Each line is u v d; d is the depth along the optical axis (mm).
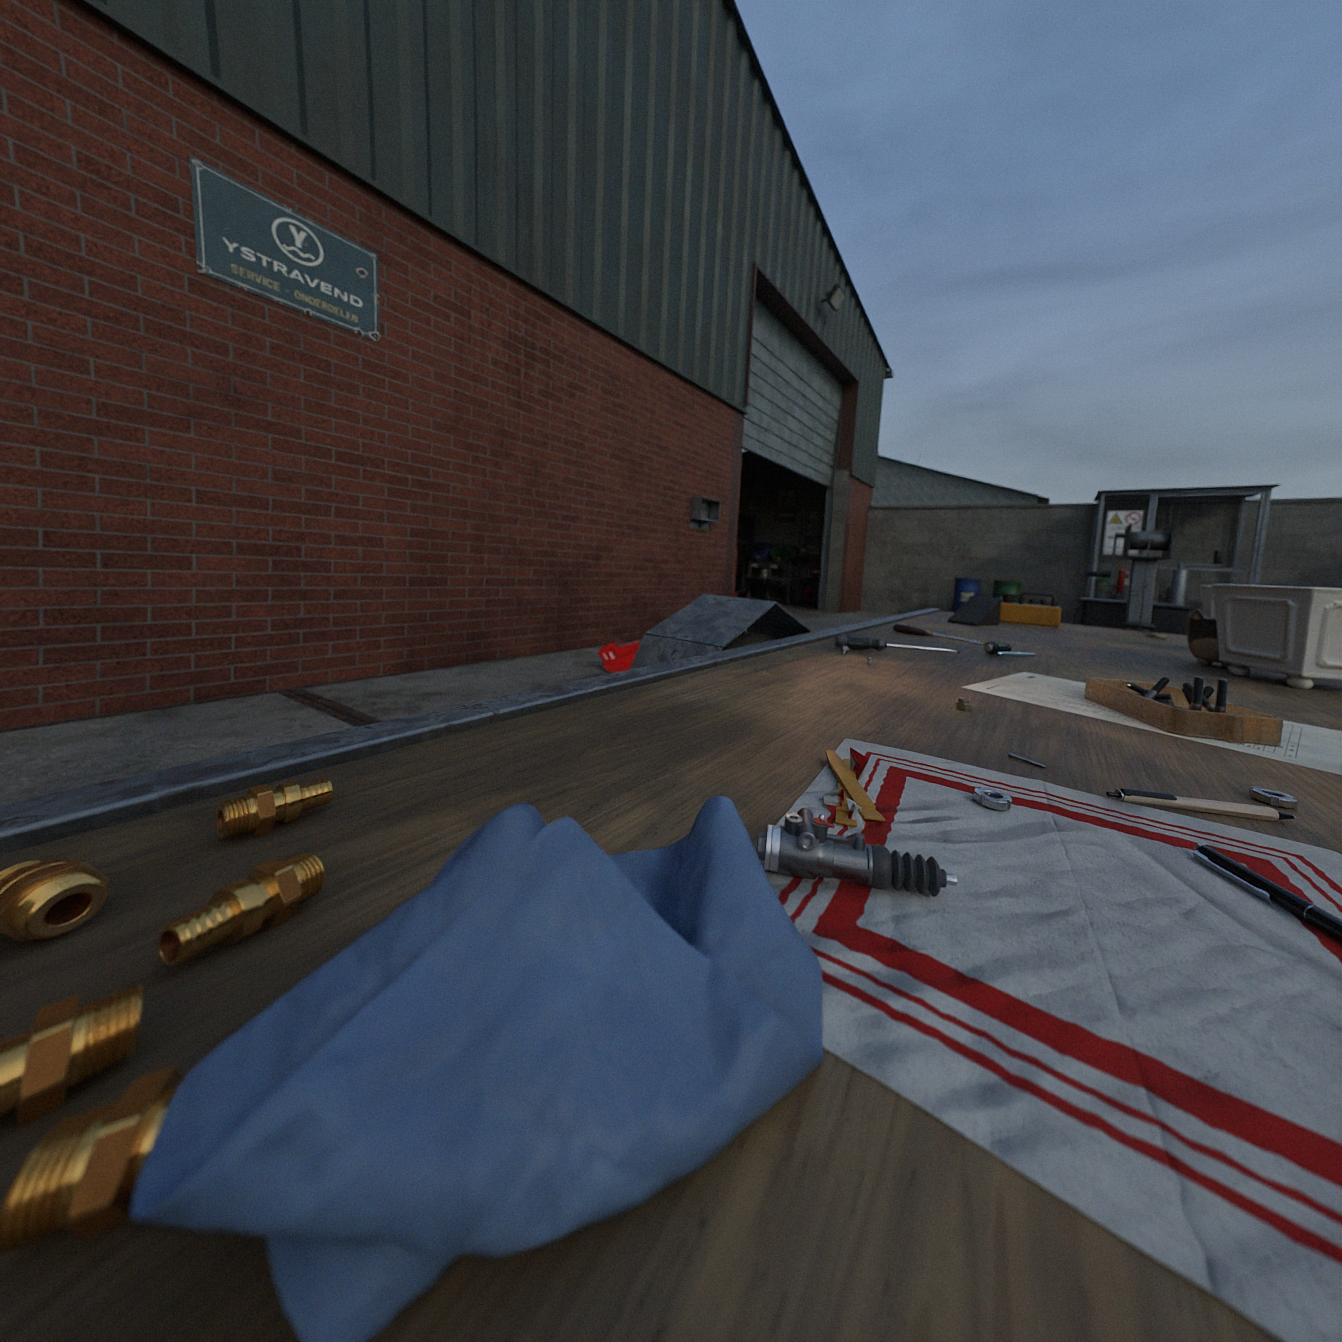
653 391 4371
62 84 1893
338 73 2470
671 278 4410
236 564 2266
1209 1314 147
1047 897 306
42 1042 173
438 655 2998
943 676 954
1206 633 1343
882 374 9793
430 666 2965
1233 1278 154
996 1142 176
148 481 2058
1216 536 7306
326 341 2467
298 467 2409
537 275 3340
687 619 1158
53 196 1878
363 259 2568
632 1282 139
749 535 11056
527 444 3378
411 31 2682
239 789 375
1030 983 242
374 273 2607
